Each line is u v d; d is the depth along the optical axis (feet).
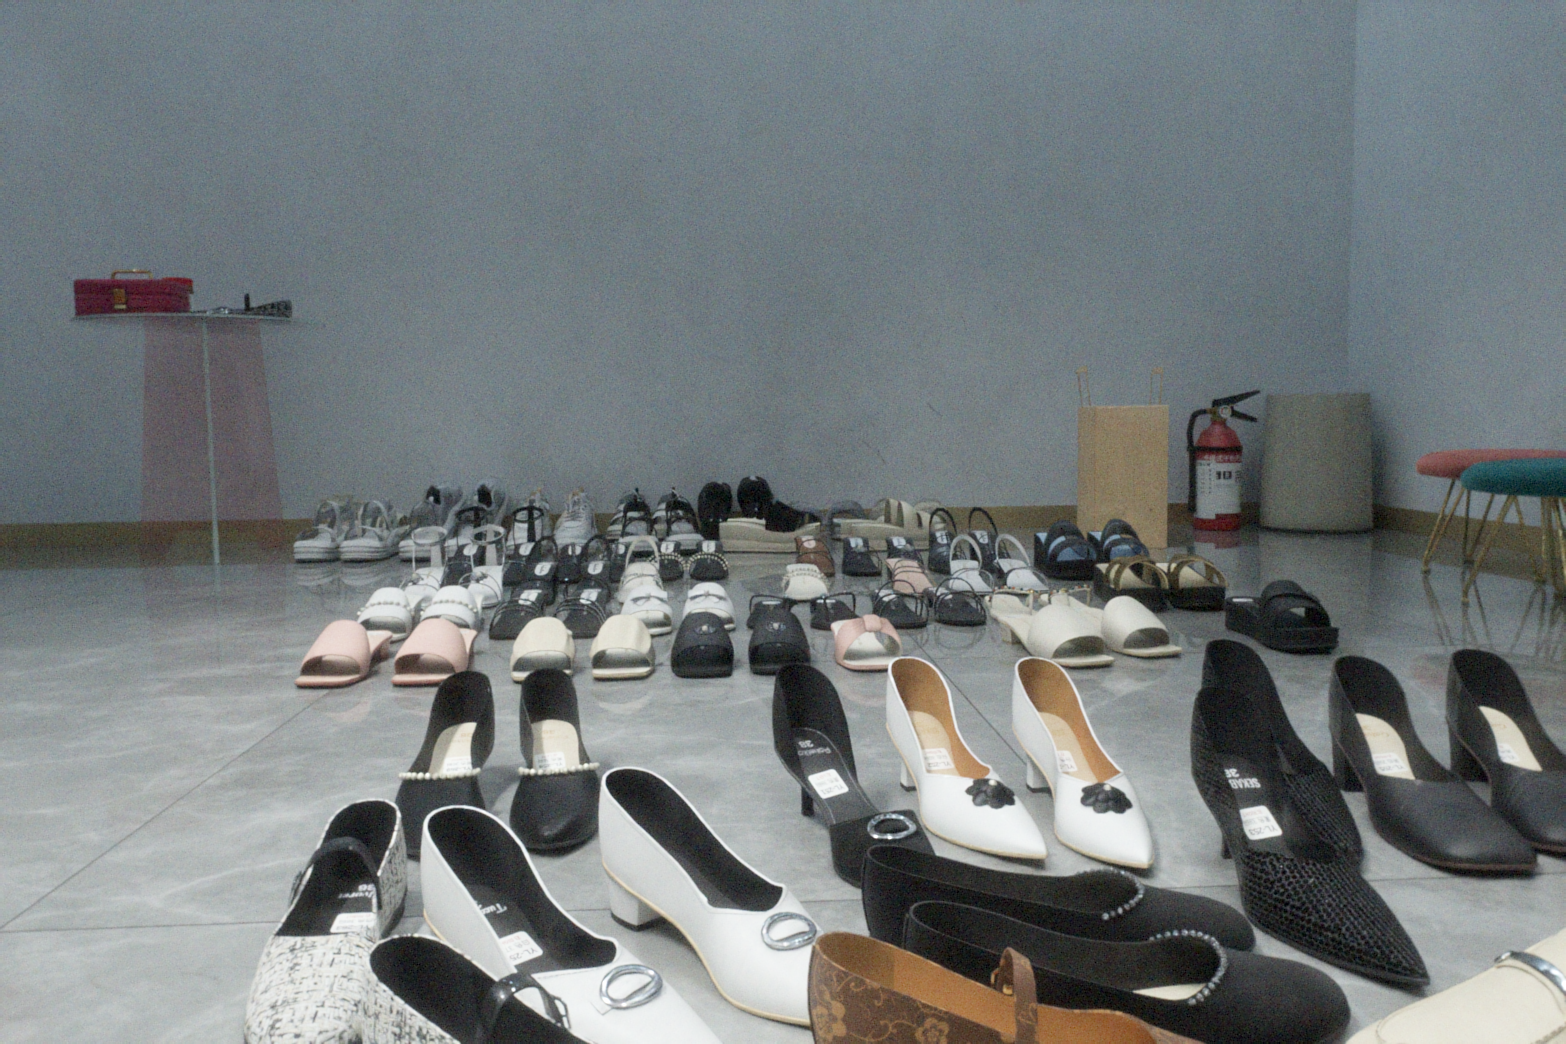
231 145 10.621
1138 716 4.319
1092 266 11.188
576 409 11.000
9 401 10.682
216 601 7.358
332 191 10.707
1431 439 10.096
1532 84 8.785
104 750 4.045
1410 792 3.046
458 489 10.730
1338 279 11.344
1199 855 2.968
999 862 2.939
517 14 10.681
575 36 10.727
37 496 10.765
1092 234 11.163
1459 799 2.992
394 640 5.907
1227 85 11.128
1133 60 11.055
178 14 10.503
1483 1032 1.870
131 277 10.660
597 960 2.243
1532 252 8.816
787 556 9.305
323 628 6.357
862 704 4.549
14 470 10.734
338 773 3.748
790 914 2.321
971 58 10.961
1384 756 3.369
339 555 9.502
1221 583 6.653
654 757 3.879
